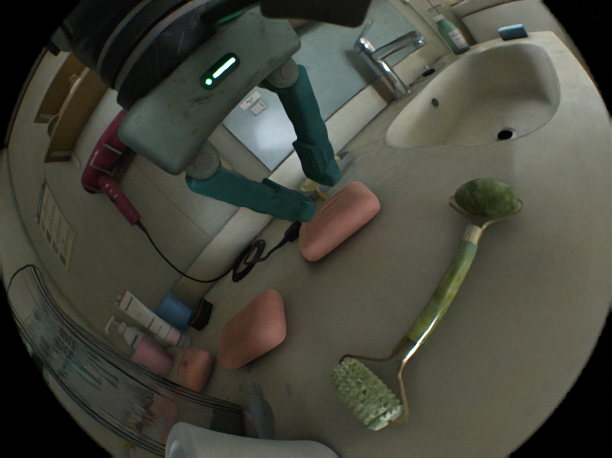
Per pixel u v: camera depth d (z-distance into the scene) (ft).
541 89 0.459
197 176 0.271
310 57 1.238
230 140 1.285
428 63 1.491
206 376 0.518
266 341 0.430
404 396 0.167
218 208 1.370
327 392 0.278
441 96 1.149
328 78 1.319
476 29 1.114
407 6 1.295
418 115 1.130
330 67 1.298
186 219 1.314
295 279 0.673
